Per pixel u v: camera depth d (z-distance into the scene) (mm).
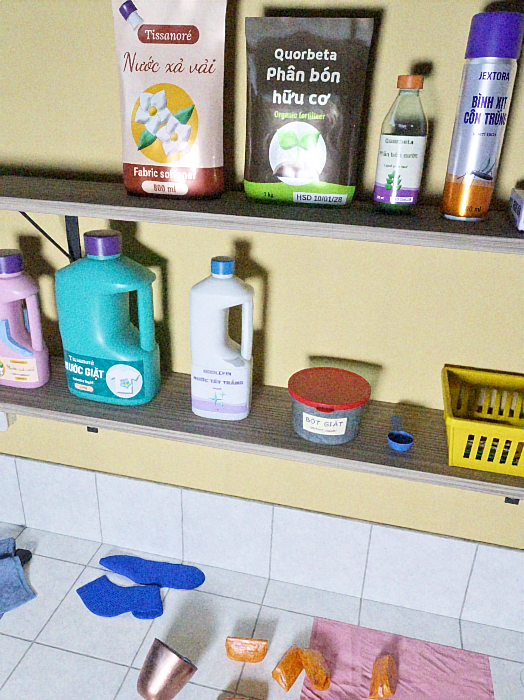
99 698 991
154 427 923
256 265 985
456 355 963
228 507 1198
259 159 806
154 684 950
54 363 1124
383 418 973
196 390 938
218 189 855
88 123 958
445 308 937
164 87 803
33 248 1078
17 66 949
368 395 879
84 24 897
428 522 1107
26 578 1228
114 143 961
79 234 1043
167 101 804
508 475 835
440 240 703
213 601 1189
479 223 757
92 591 1197
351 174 800
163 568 1262
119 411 964
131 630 1119
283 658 1037
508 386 937
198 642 1099
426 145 849
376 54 818
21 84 959
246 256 983
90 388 981
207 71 793
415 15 788
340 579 1202
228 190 946
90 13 888
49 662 1050
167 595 1199
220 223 761
